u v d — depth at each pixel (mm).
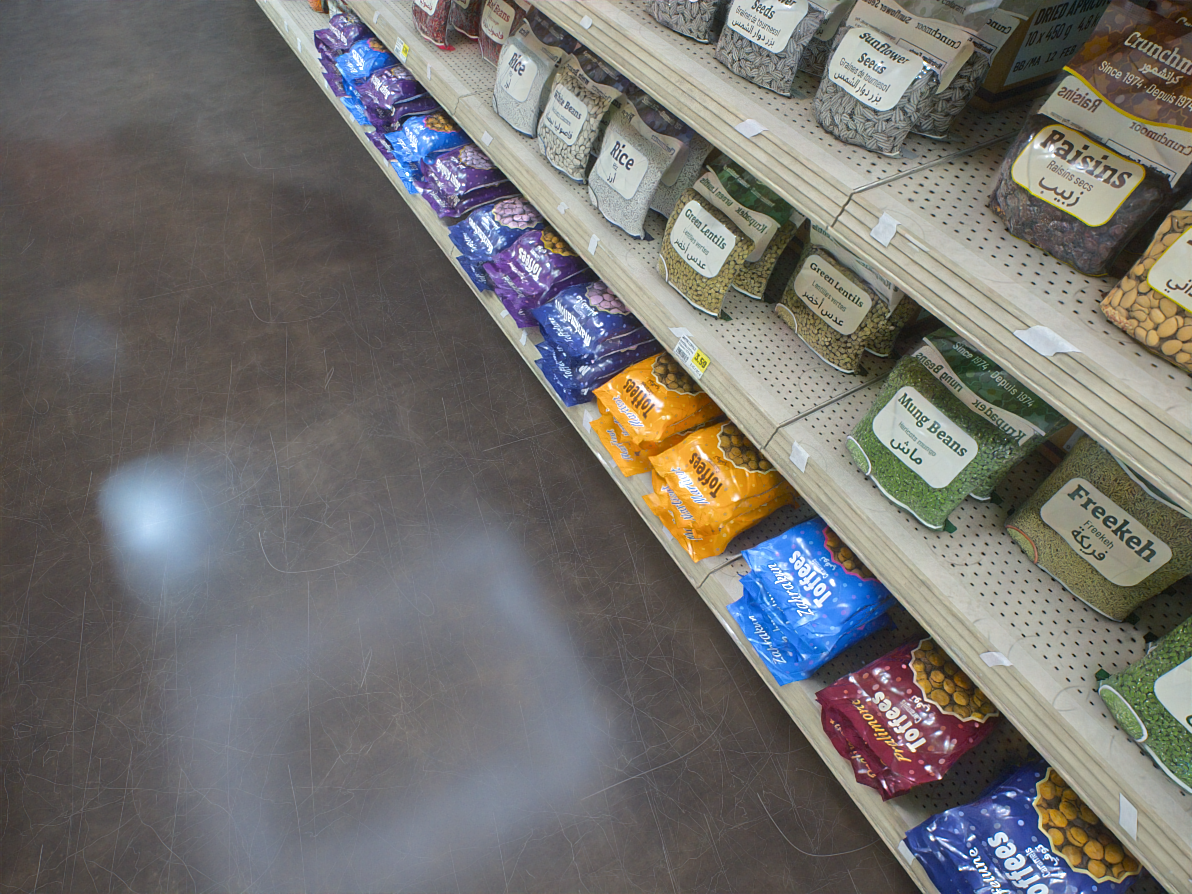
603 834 1013
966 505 819
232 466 1391
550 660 1166
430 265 1779
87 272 1736
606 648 1181
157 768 1054
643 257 1086
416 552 1284
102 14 2627
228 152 2076
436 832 1010
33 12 2625
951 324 583
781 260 1088
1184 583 763
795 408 905
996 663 711
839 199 655
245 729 1090
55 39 2495
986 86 726
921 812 899
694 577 1124
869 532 805
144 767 1054
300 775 1052
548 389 1363
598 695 1133
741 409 926
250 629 1188
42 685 1125
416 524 1319
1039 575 766
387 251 1810
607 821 1023
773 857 1000
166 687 1127
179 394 1502
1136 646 719
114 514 1319
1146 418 496
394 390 1521
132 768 1053
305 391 1514
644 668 1162
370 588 1238
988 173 670
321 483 1371
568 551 1291
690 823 1024
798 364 953
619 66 846
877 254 632
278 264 1770
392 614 1210
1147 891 852
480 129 1328
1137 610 743
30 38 2496
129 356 1567
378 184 1992
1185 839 612
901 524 802
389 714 1108
